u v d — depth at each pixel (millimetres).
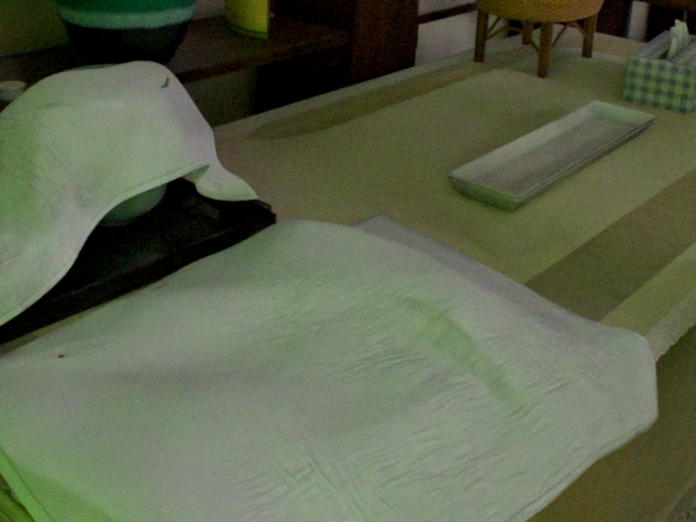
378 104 1714
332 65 1890
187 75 1582
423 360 894
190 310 922
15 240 983
